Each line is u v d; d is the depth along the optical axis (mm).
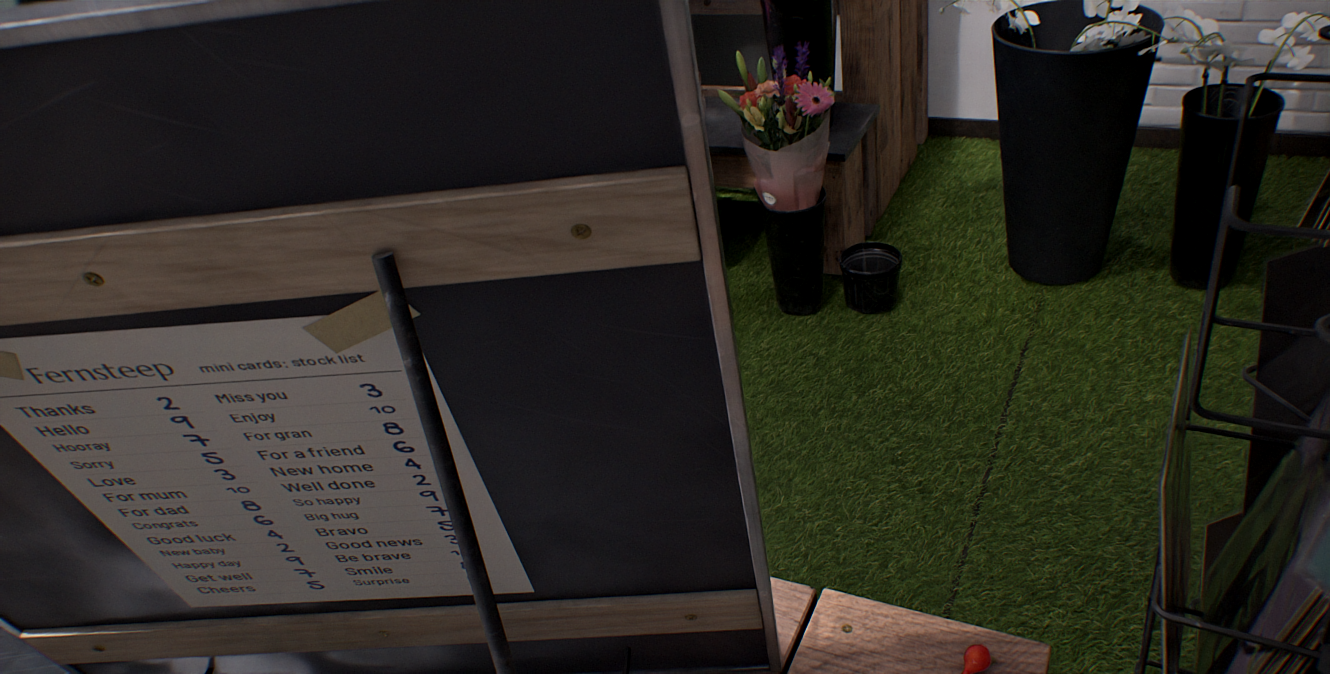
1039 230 2452
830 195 2578
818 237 2454
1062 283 2525
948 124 3298
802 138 2319
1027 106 2275
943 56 3192
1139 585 1769
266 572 549
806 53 2463
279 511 501
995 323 2441
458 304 385
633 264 360
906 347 2402
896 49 2830
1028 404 2199
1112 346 2313
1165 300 2423
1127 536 1848
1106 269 2564
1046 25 2446
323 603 578
